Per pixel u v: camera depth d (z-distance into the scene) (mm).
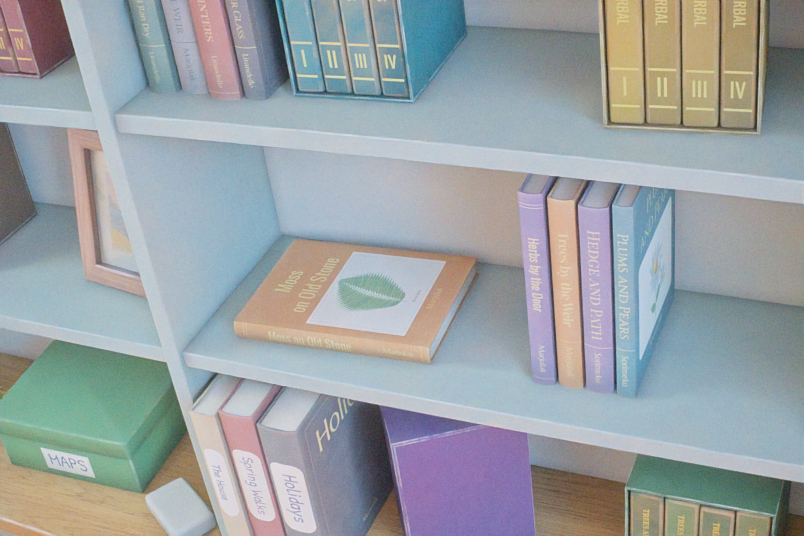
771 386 1182
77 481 1686
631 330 1148
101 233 1473
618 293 1129
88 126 1210
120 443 1591
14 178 1621
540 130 1040
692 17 944
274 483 1385
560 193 1109
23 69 1296
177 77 1202
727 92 973
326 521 1418
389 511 1564
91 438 1608
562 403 1205
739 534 1262
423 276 1381
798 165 939
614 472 1547
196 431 1382
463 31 1217
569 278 1142
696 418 1159
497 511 1430
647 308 1192
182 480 1619
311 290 1387
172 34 1167
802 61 1091
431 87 1138
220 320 1402
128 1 1160
